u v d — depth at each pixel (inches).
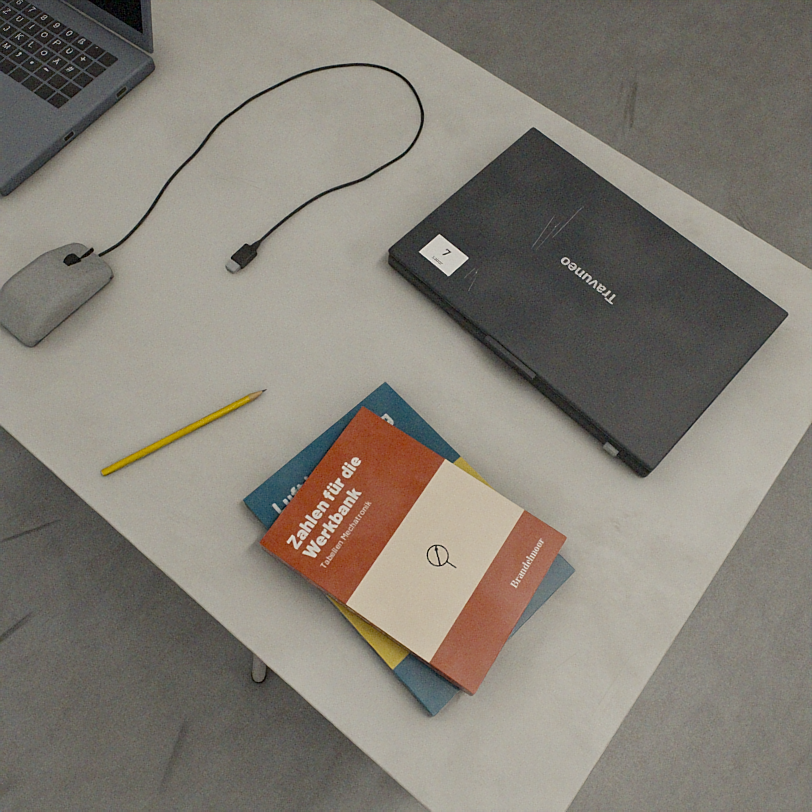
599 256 31.56
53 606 55.21
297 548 25.89
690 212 34.05
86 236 32.33
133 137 34.49
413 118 35.56
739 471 29.30
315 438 29.16
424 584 25.59
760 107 76.80
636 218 32.39
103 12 35.22
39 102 34.07
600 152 35.20
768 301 31.02
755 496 28.93
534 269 31.19
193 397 29.63
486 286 30.78
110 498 27.93
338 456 27.24
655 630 26.84
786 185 73.03
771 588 57.79
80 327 30.62
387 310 31.49
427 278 30.82
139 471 28.37
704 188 72.51
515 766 24.95
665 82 77.64
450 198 32.43
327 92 35.99
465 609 25.32
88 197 33.11
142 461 28.53
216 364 30.22
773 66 79.09
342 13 38.05
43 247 32.03
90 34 35.78
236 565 27.15
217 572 27.03
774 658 55.78
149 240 32.37
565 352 29.74
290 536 26.05
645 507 28.59
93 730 52.11
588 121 75.22
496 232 31.84
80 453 28.56
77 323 30.69
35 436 28.75
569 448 29.40
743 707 54.36
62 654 53.95
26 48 35.22
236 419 29.34
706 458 29.46
